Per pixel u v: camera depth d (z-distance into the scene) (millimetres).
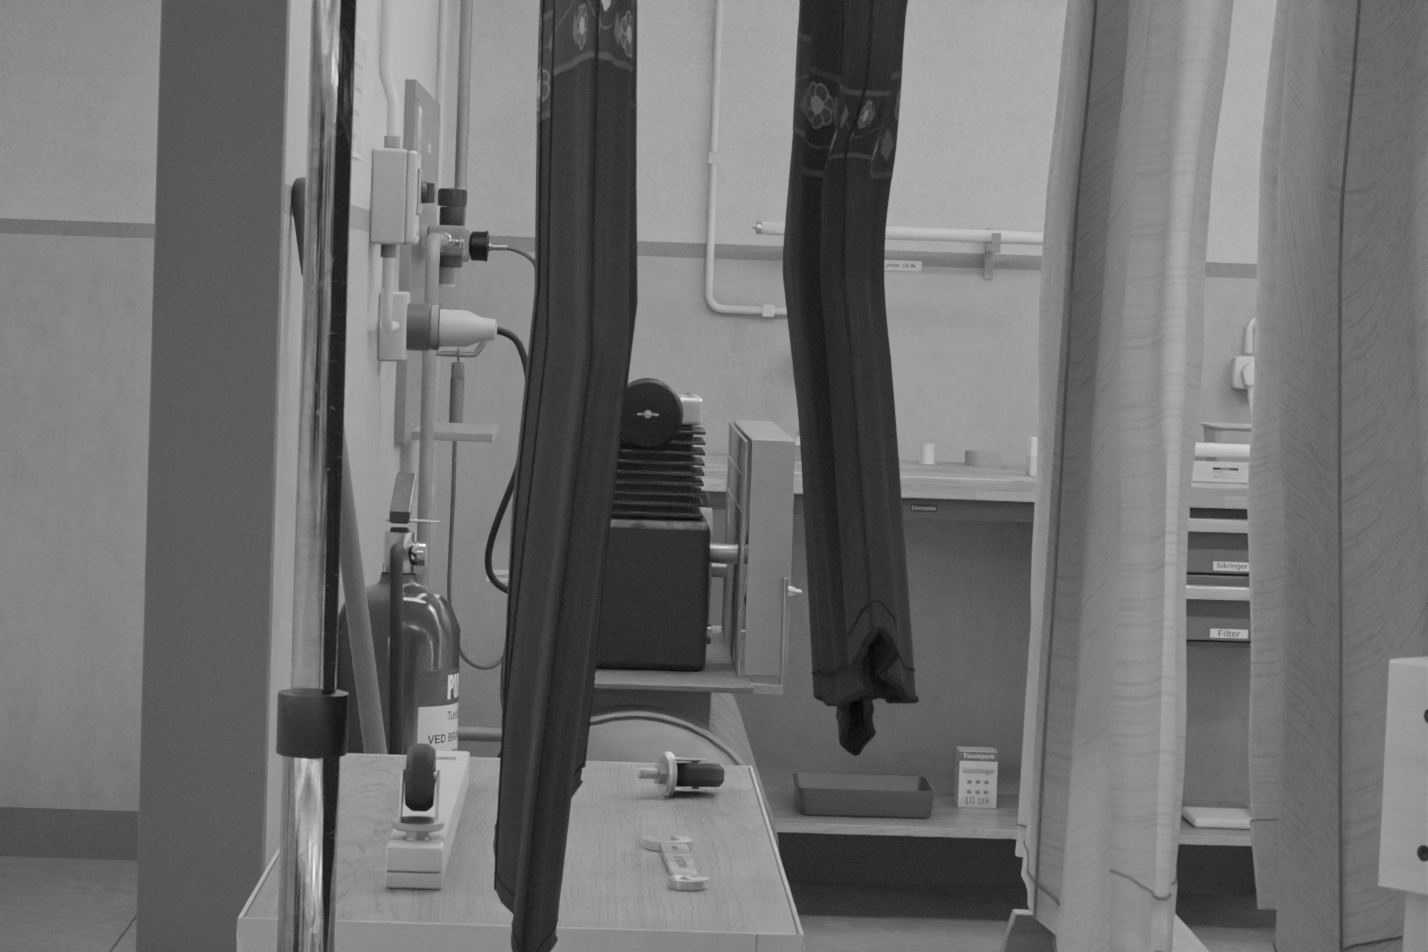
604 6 1617
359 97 4302
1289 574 1988
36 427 6760
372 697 3473
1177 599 1600
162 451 3353
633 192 1766
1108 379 1712
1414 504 1758
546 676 1718
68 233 6742
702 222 6781
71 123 6730
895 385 6811
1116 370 1698
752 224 6784
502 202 6766
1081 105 1860
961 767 6592
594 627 1867
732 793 2911
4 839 6802
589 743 4070
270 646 3385
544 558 1716
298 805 1836
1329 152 1902
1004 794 6789
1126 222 1677
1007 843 6868
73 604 6782
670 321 6789
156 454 3353
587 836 2657
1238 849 6884
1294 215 2021
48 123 6729
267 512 3359
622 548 4250
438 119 5988
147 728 3367
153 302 3345
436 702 3833
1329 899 1897
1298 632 1972
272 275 3347
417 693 3818
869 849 6860
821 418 1761
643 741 4067
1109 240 1715
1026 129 6792
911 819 6422
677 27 6758
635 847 2613
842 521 1690
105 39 6723
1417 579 1748
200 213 3341
